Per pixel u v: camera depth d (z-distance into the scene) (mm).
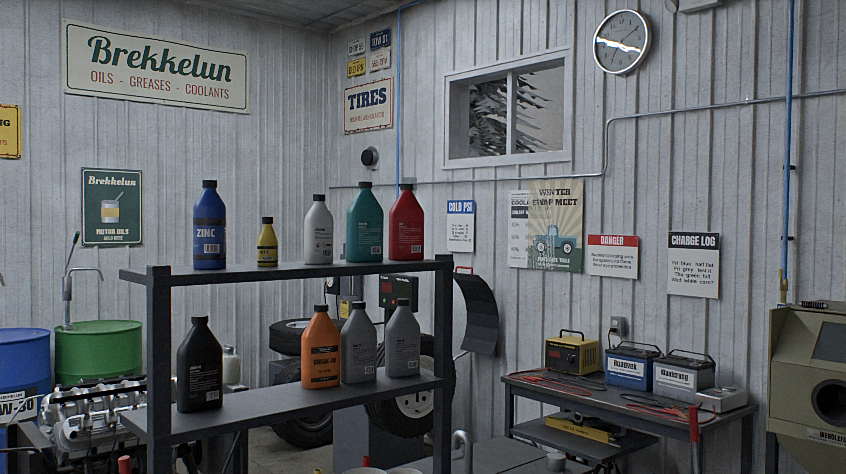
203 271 1509
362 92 6067
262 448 5287
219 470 3425
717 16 3610
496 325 4784
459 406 5181
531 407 4629
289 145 6258
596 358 4091
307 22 6263
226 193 5867
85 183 5103
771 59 3402
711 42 3618
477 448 2641
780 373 2805
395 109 5739
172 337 5597
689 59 3733
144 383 3287
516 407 4727
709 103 3631
